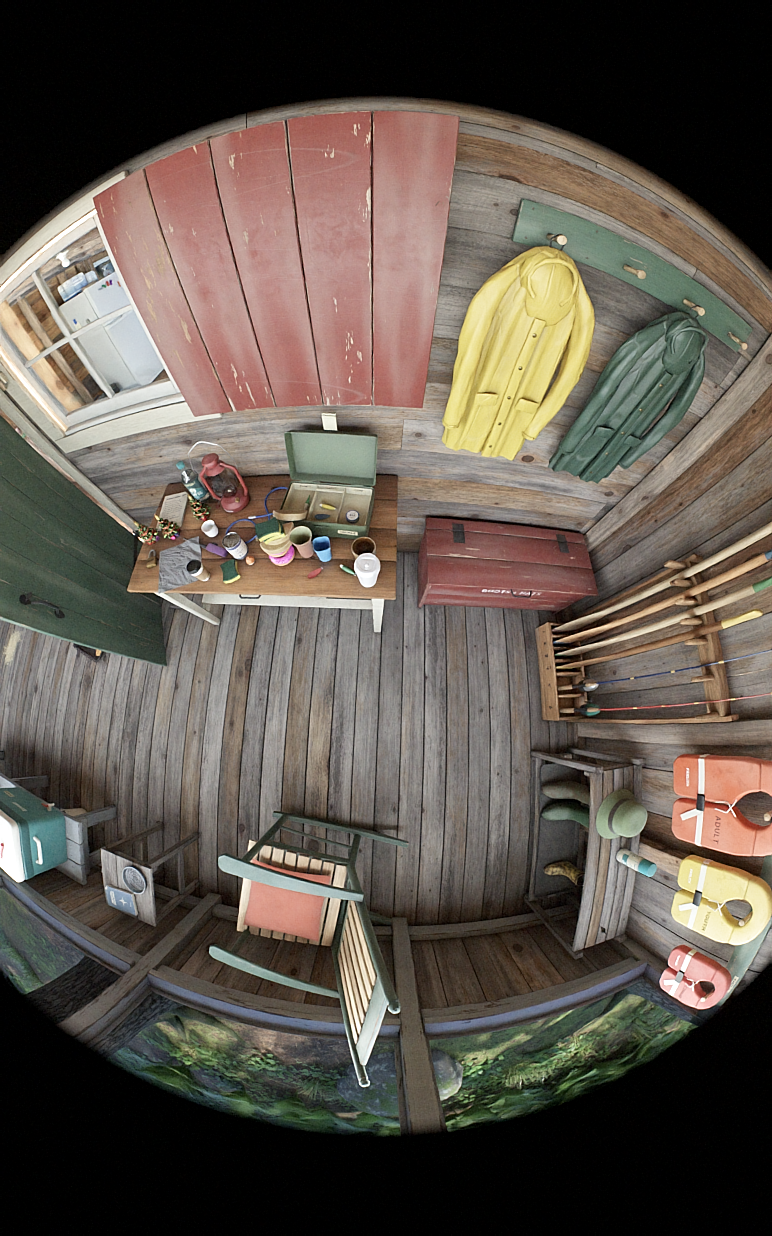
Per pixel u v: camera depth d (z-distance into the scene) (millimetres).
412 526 1696
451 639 1791
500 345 593
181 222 250
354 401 812
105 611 1253
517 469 1190
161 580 1098
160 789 1451
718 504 730
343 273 444
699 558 789
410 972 821
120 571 1454
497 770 1538
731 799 491
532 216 290
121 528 1534
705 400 606
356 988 554
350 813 1483
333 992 643
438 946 1041
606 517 1375
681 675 933
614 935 731
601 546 1508
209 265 378
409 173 210
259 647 1761
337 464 1107
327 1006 636
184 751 1539
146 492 1343
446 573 1435
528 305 471
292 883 817
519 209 284
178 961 695
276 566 1119
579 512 1411
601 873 859
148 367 2690
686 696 893
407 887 1317
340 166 193
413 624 1819
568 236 311
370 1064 718
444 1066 655
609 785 991
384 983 441
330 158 171
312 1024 507
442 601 1721
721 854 514
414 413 964
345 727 1619
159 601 1817
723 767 558
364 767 1548
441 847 1397
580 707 1389
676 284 296
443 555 1469
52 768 1410
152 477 1235
